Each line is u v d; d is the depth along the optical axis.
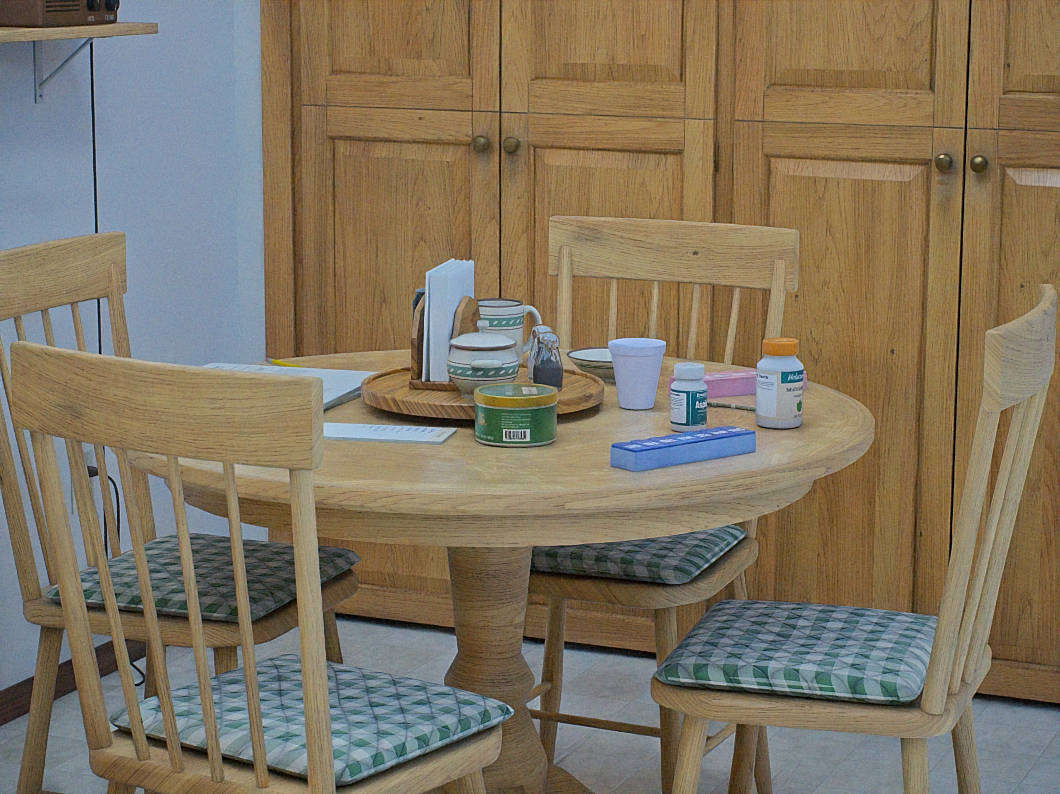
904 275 4.572
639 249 4.110
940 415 4.586
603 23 4.724
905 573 4.670
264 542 3.844
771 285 4.004
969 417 4.565
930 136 4.508
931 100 4.497
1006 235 4.490
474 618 3.483
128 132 4.738
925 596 4.655
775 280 3.987
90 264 3.852
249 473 3.058
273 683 3.103
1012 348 3.003
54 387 2.802
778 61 4.605
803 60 4.581
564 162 4.805
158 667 2.840
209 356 5.075
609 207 4.781
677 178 4.724
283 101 5.031
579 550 3.788
